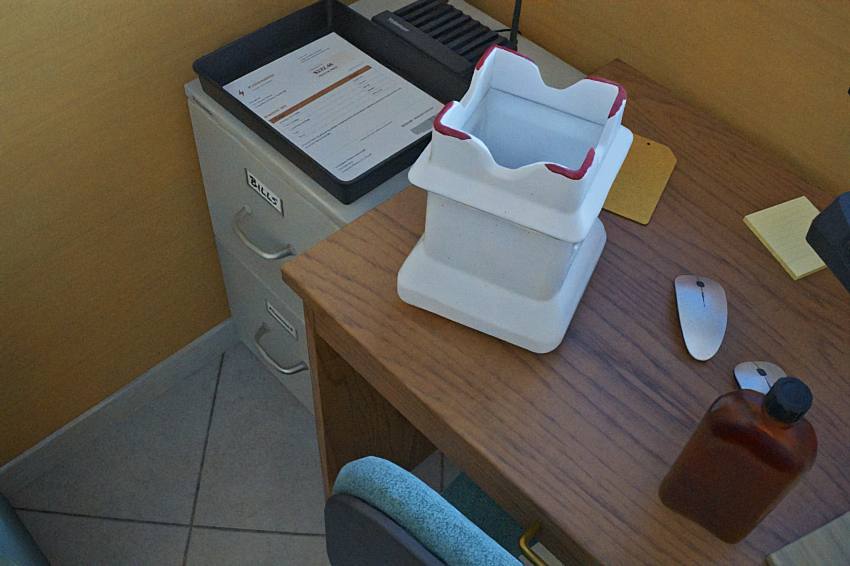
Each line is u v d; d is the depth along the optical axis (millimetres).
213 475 1561
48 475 1539
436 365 852
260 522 1507
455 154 724
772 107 1092
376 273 923
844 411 831
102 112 1157
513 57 786
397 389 900
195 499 1528
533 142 853
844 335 894
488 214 756
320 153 1117
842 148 1041
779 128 1101
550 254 759
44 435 1494
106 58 1105
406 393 847
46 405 1449
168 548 1464
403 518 598
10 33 976
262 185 1184
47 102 1079
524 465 785
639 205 1001
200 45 1211
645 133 1090
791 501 766
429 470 1588
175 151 1308
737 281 937
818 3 958
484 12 1421
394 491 608
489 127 864
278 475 1568
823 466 790
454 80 1167
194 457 1582
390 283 915
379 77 1224
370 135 1143
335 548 727
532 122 835
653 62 1208
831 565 712
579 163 846
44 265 1252
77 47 1060
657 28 1168
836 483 779
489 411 820
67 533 1468
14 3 954
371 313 889
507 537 1026
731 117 1154
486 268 813
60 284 1301
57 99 1088
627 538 741
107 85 1135
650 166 1045
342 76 1223
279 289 1362
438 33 1253
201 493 1536
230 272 1511
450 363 854
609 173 759
